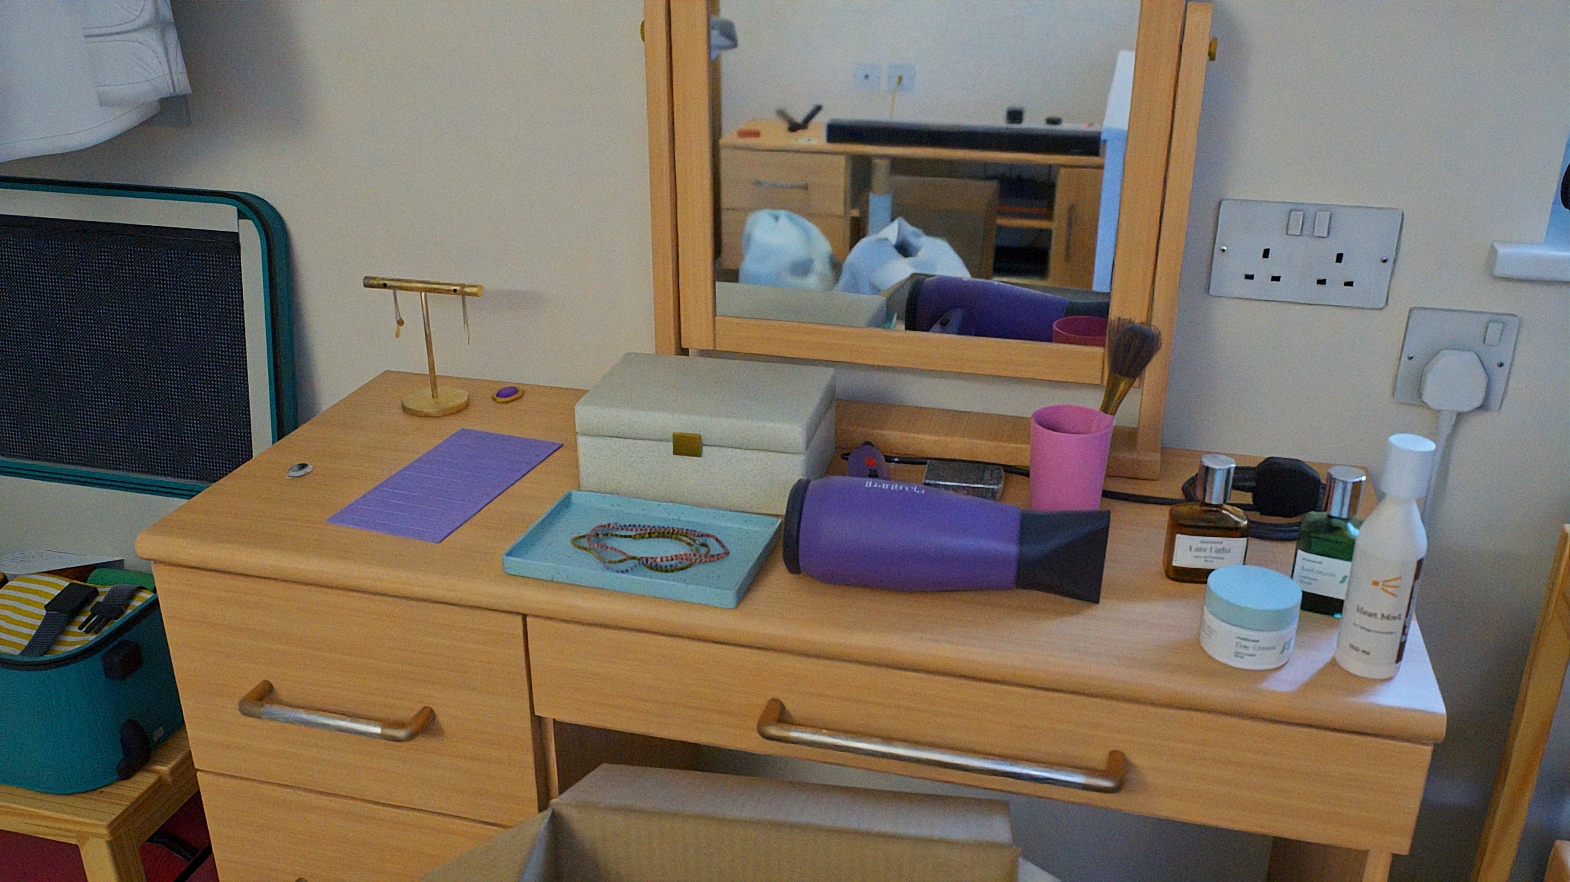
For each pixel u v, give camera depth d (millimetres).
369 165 1379
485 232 1375
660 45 1169
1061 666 928
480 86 1314
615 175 1315
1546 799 1228
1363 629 897
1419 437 865
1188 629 966
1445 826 1361
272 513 1136
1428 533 1248
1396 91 1110
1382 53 1102
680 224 1238
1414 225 1147
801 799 911
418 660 1087
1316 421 1234
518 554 1058
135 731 1259
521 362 1424
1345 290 1173
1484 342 1156
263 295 1416
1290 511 1122
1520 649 1269
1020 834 1498
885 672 977
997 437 1226
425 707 1101
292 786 1188
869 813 885
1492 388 1173
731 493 1131
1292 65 1123
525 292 1390
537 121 1313
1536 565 1234
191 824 1528
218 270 1423
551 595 1017
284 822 1201
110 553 1546
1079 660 930
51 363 1505
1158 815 993
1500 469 1209
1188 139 1088
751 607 995
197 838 1516
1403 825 919
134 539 1528
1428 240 1149
